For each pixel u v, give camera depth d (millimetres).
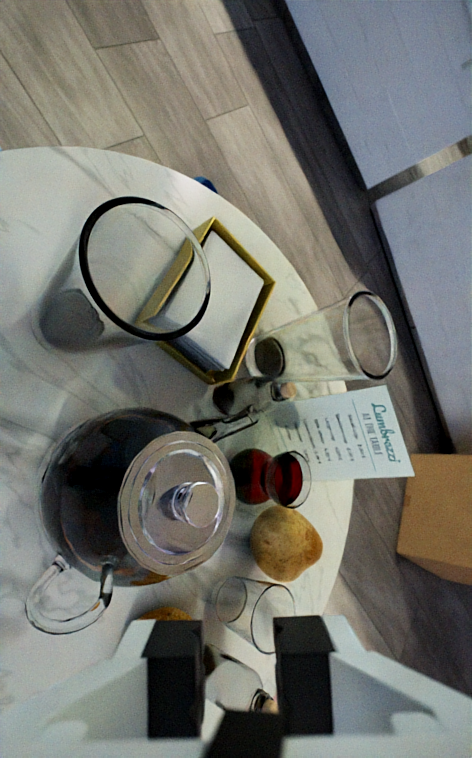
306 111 1981
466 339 2107
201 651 80
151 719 69
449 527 1885
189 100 1506
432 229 2013
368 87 1866
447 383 2263
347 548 1767
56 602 334
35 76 1148
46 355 353
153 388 415
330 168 2053
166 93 1441
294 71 1958
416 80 1753
